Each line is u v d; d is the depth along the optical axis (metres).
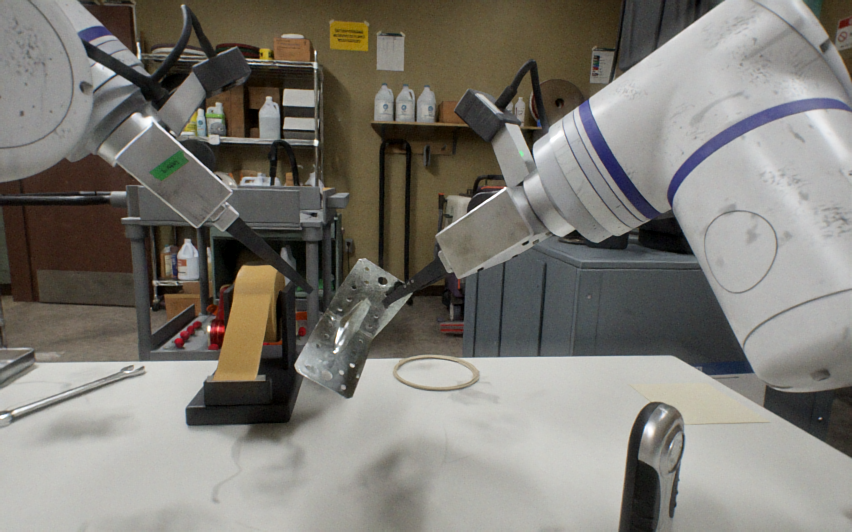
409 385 0.633
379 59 3.888
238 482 0.426
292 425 0.526
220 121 3.552
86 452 0.465
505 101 0.403
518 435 0.518
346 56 3.861
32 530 0.363
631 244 1.039
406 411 0.565
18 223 3.635
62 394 0.567
